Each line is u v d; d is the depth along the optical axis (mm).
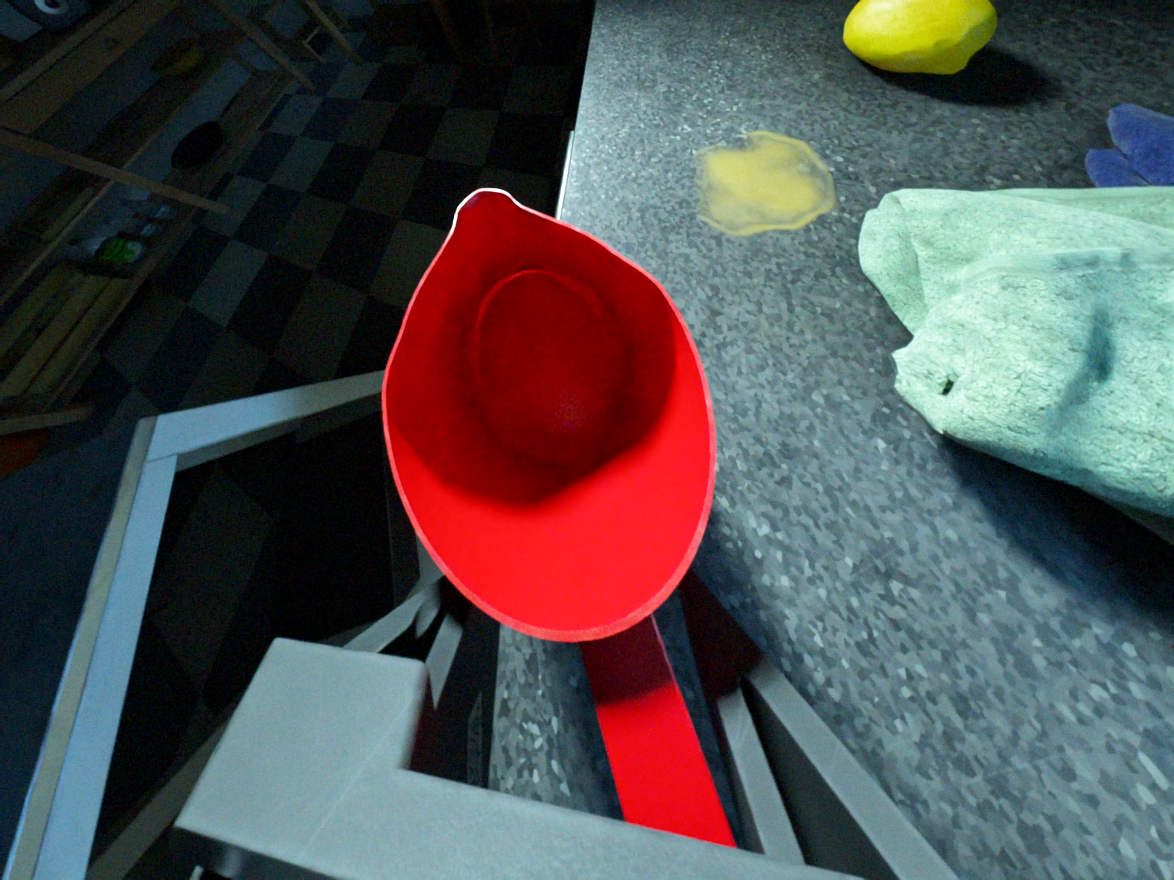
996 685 112
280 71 1986
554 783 125
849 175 208
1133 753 101
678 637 135
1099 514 123
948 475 137
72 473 288
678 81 284
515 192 1231
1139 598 113
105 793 714
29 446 1186
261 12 1950
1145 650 108
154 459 299
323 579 579
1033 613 117
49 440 1230
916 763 109
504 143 1374
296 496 658
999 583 122
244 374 1148
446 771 50
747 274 195
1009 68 215
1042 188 178
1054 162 182
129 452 284
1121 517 122
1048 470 110
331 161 1628
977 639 117
